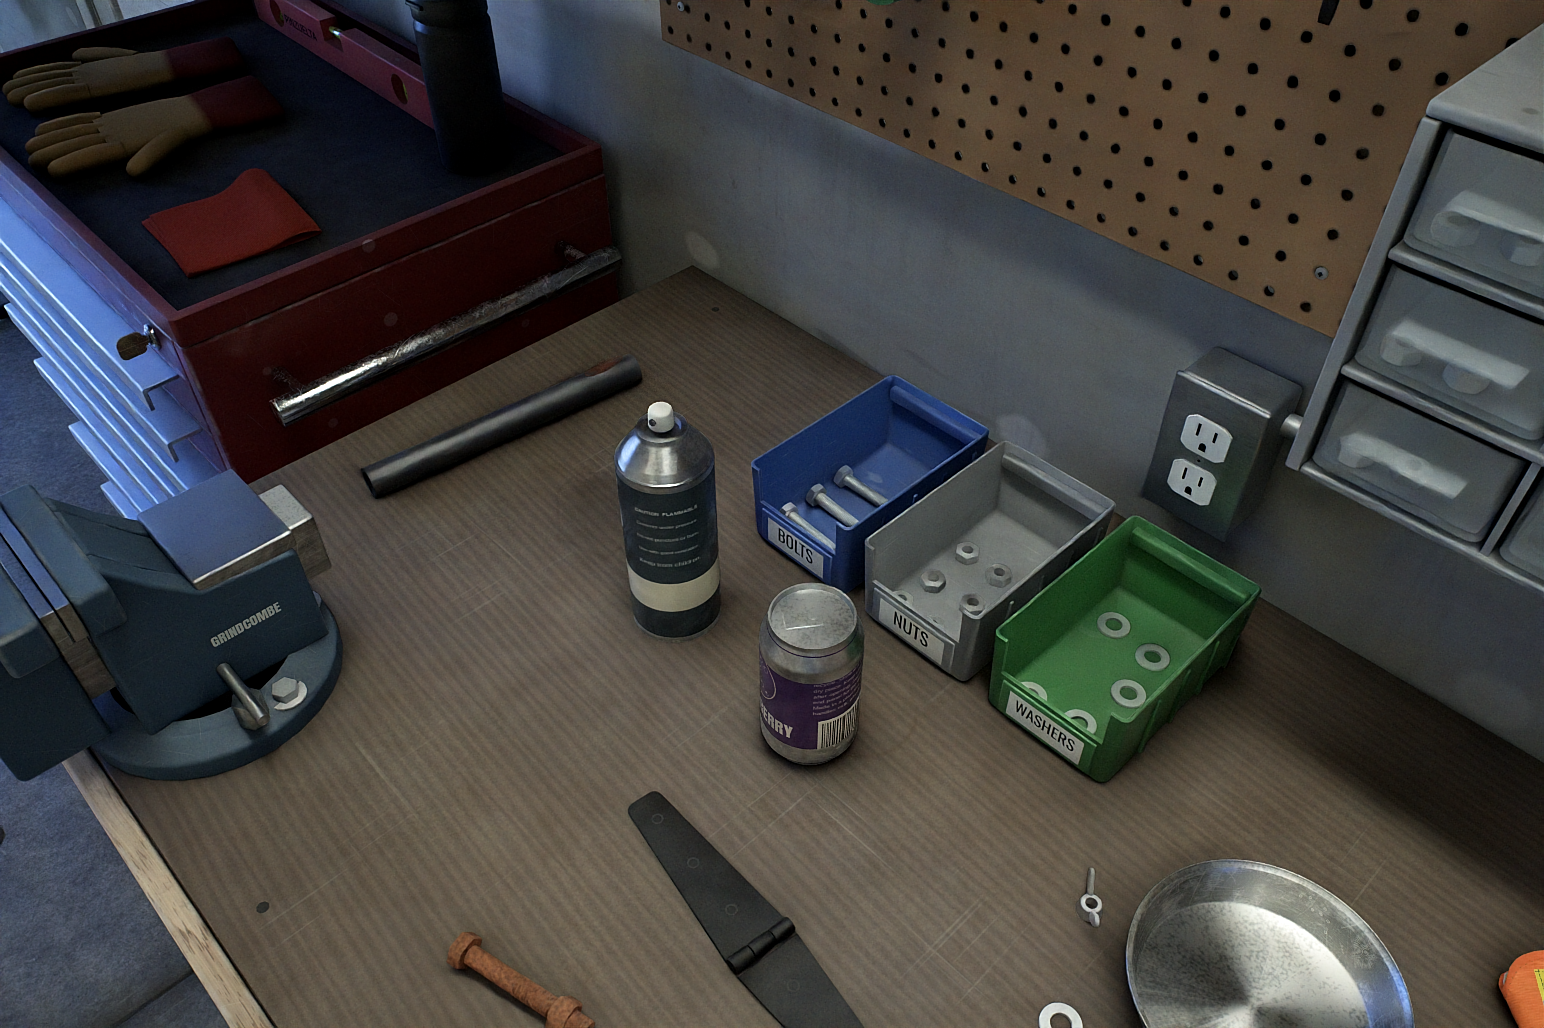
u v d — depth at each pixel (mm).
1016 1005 676
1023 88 810
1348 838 754
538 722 819
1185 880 694
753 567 926
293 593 800
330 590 909
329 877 735
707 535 814
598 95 1226
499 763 795
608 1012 674
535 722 819
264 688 804
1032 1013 673
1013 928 710
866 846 750
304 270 1057
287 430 1129
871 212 1015
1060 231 878
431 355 1119
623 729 815
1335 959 683
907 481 993
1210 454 808
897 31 865
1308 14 650
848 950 700
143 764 776
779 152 1064
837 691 733
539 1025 668
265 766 794
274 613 796
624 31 1142
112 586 701
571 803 773
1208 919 701
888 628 871
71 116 1264
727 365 1117
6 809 1809
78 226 1106
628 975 689
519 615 891
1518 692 788
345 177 1222
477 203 1150
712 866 737
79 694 729
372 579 917
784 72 973
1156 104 743
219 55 1385
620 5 1127
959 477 894
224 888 729
